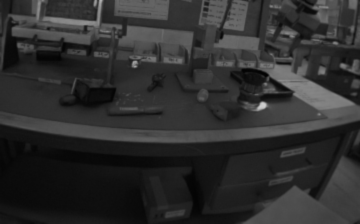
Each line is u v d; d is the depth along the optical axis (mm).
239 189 490
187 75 765
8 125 351
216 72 870
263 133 439
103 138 382
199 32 697
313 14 414
